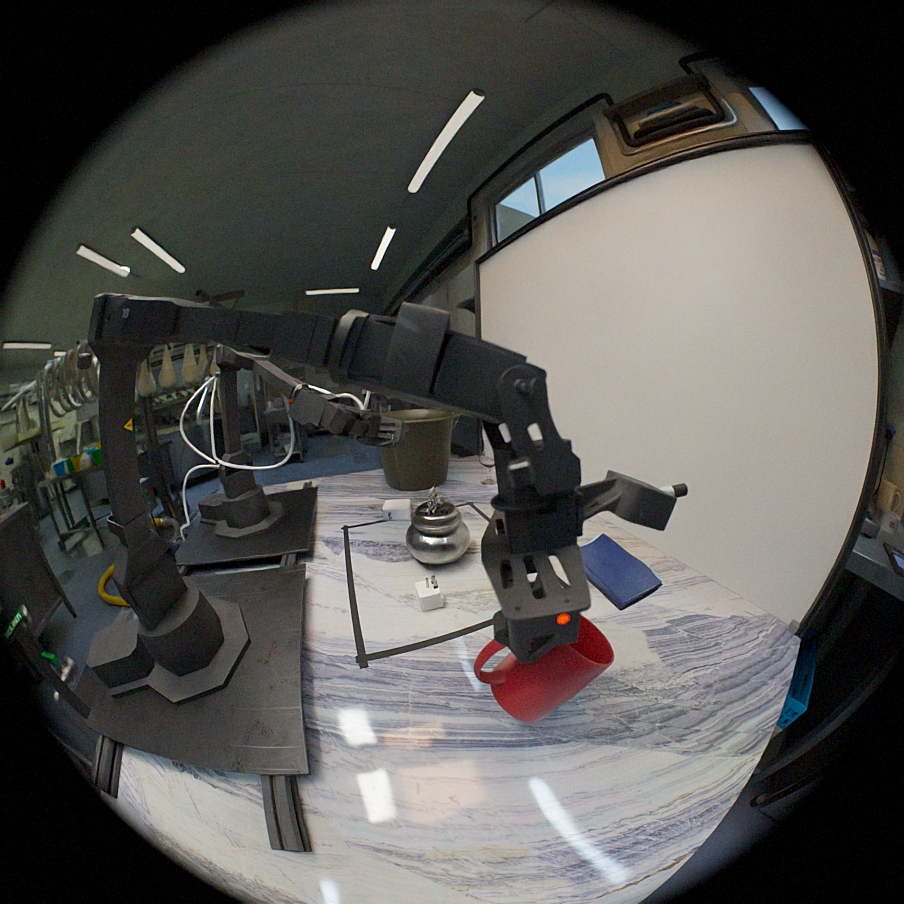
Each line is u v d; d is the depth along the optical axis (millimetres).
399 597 432
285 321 117
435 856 62
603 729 183
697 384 374
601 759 147
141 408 1392
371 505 783
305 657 291
